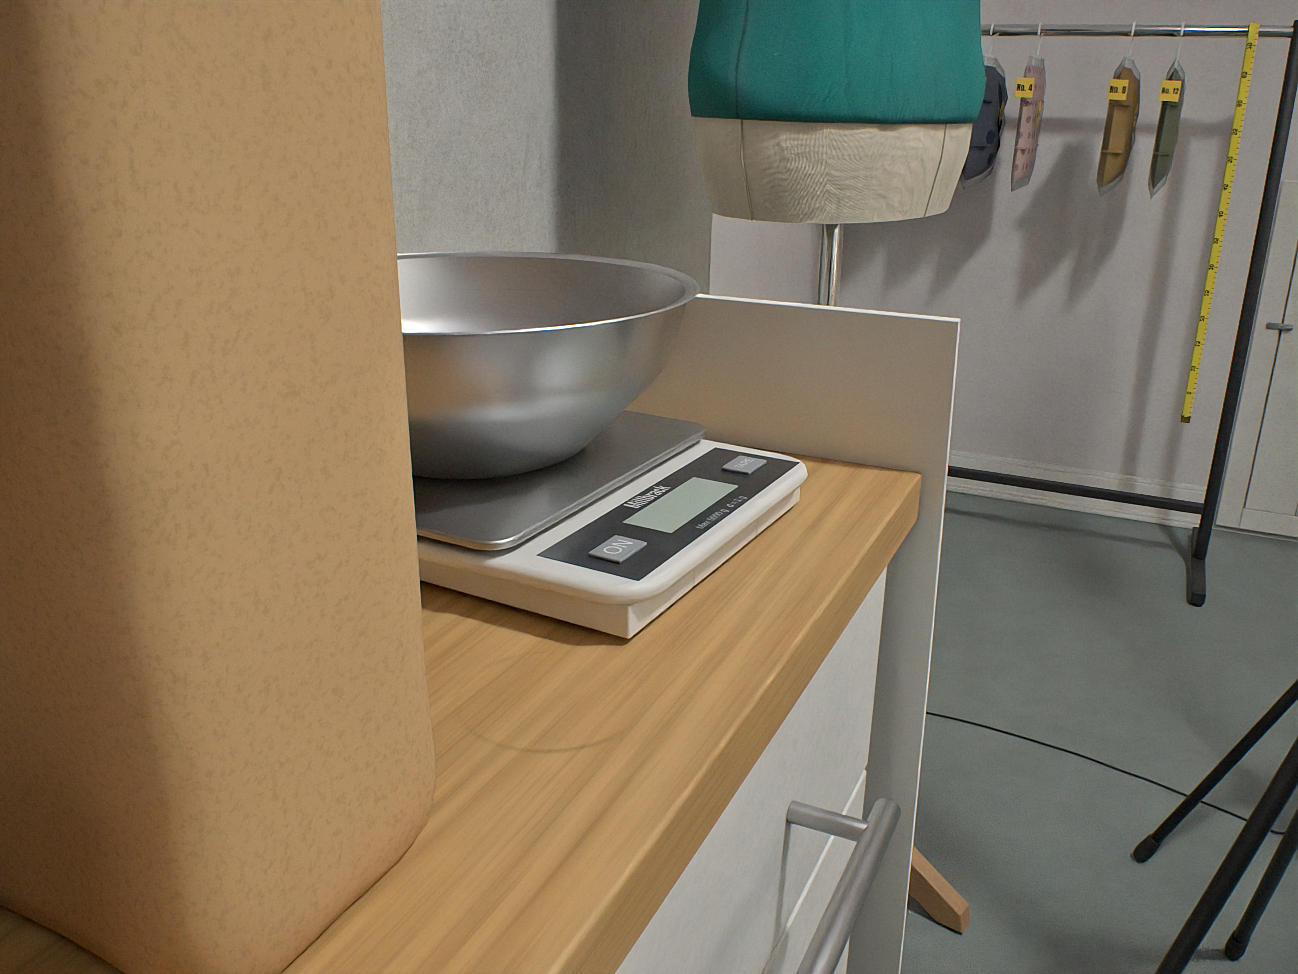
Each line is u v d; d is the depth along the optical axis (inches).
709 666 14.62
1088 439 100.03
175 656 7.70
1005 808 59.09
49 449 7.16
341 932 9.91
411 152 38.98
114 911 8.73
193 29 6.90
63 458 7.13
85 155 6.44
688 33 58.07
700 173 62.71
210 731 8.04
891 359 21.40
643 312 20.52
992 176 96.45
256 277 7.78
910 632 24.02
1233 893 52.57
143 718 7.79
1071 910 51.57
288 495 8.45
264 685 8.49
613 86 51.62
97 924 8.96
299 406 8.40
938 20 38.58
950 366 20.94
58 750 8.49
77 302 6.72
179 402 7.28
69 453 7.10
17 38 6.17
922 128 39.71
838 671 19.96
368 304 8.87
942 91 39.49
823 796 20.57
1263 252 79.01
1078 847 55.97
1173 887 53.03
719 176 40.56
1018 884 53.32
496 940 9.85
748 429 23.54
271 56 7.56
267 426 8.11
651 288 20.39
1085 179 93.20
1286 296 88.88
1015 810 58.92
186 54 6.88
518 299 22.13
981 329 101.14
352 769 9.74
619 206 54.22
